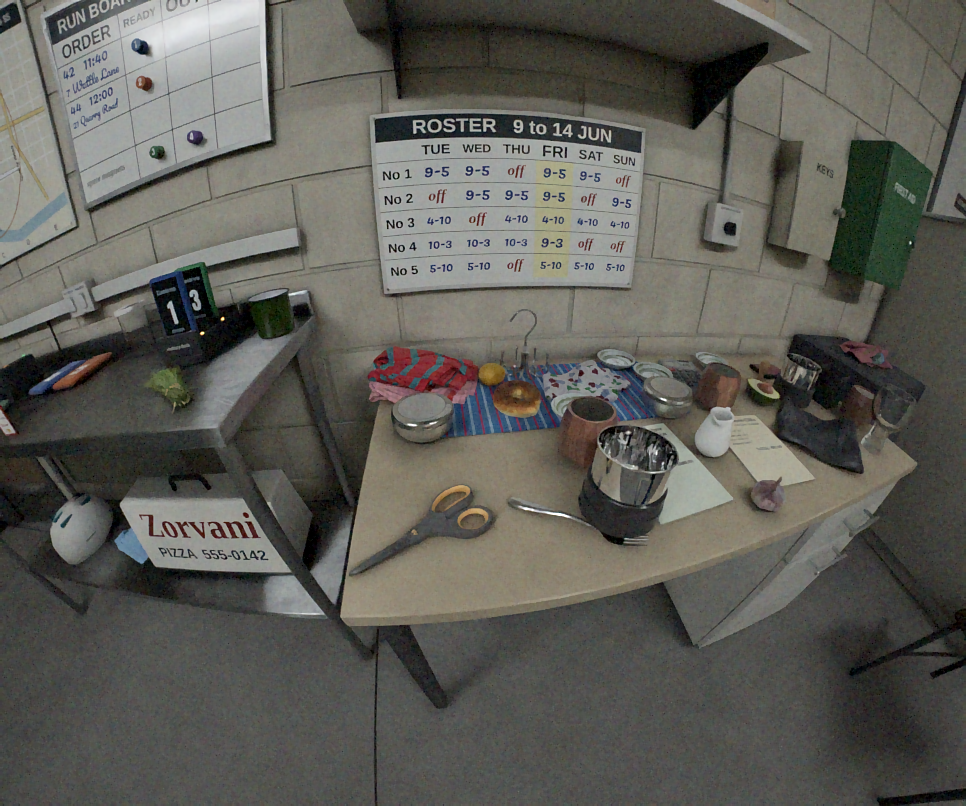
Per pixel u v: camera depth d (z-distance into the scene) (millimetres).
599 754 621
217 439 367
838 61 411
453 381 694
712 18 288
